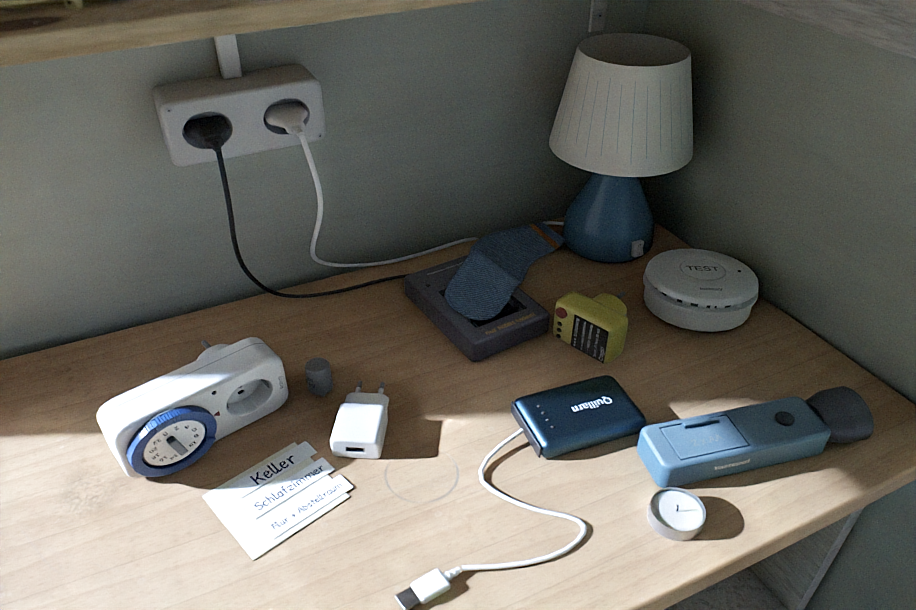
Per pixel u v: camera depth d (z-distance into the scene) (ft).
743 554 1.652
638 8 2.636
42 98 1.967
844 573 2.479
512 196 2.866
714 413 1.905
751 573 2.788
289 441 1.968
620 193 2.568
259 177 2.366
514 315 2.273
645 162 2.336
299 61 2.215
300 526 1.735
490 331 2.208
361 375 2.185
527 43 2.519
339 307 2.469
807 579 2.524
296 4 1.366
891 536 2.253
